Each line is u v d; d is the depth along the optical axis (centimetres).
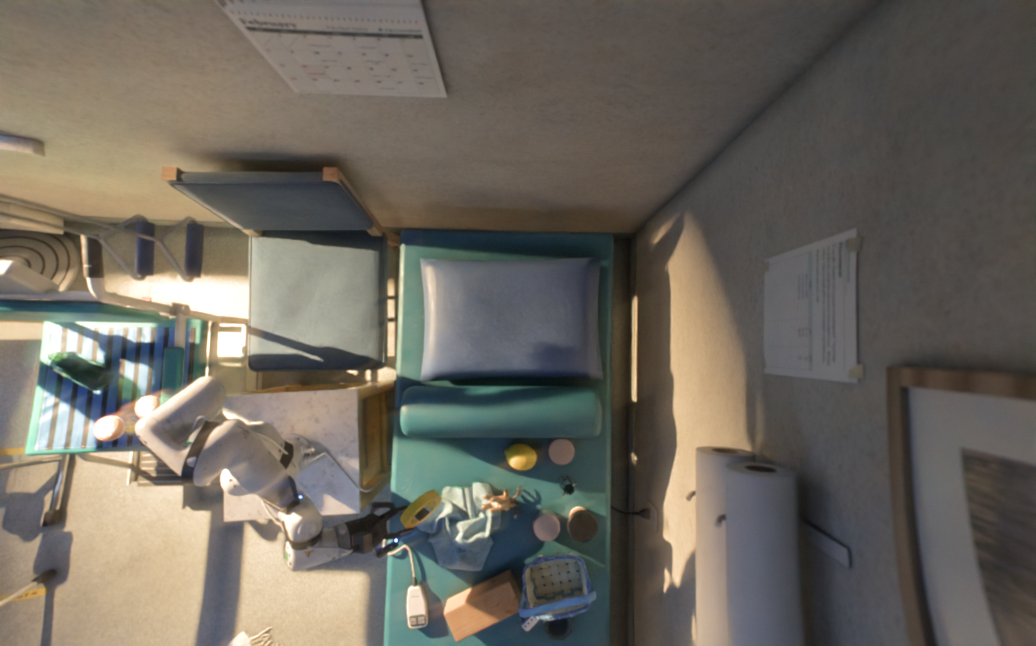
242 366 198.4
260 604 221.4
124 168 155.8
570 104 105.6
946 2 66.5
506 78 96.2
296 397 169.4
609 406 168.6
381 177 154.5
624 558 222.5
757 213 108.9
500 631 164.6
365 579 221.9
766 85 97.3
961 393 58.7
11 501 223.6
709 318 133.9
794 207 94.5
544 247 170.7
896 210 69.7
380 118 114.5
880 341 71.8
